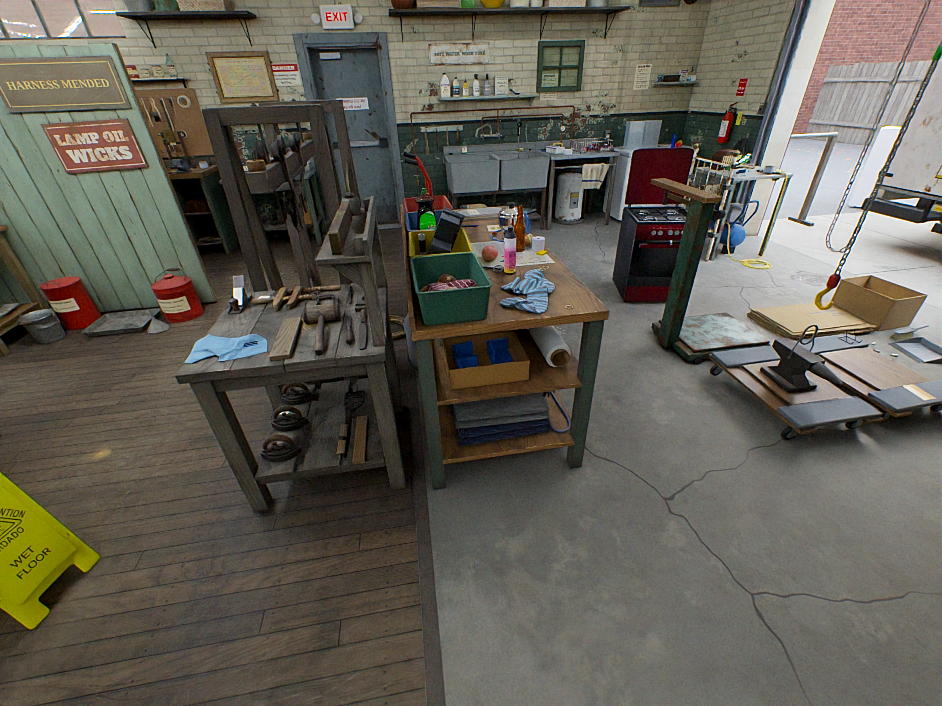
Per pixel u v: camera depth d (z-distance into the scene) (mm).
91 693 1332
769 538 1710
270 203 5267
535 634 1437
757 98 4446
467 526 1797
